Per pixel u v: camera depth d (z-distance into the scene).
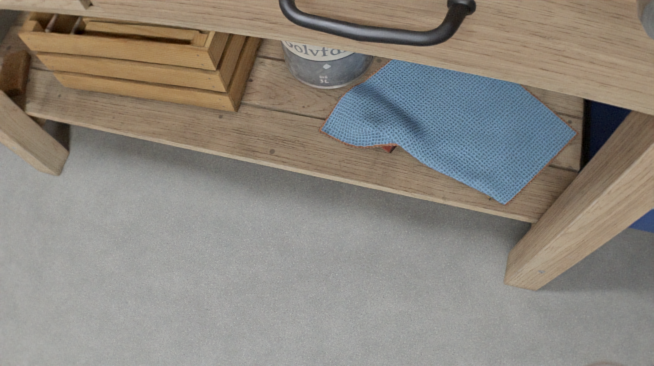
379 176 0.926
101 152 1.245
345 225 1.116
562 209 0.720
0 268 1.149
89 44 0.863
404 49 0.420
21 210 1.204
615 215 0.601
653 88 0.366
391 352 1.005
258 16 0.430
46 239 1.167
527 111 0.947
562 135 0.921
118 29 0.958
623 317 0.979
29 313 1.099
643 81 0.363
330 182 1.158
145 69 0.907
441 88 0.981
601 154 0.592
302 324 1.043
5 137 1.034
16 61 1.086
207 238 1.133
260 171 1.184
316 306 1.055
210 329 1.055
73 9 0.487
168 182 1.195
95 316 1.085
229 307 1.070
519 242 0.970
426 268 1.064
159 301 1.087
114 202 1.188
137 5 0.457
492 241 1.072
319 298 1.061
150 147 1.236
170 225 1.153
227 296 1.079
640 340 0.956
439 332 1.011
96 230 1.165
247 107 1.006
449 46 0.400
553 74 0.392
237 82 0.968
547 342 0.980
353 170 0.935
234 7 0.427
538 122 0.936
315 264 1.089
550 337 0.983
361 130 0.930
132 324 1.072
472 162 0.907
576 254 0.763
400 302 1.042
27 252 1.159
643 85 0.367
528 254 0.873
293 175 1.172
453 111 0.958
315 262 1.091
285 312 1.056
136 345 1.053
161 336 1.057
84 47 0.876
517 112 0.948
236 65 0.962
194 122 1.005
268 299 1.069
